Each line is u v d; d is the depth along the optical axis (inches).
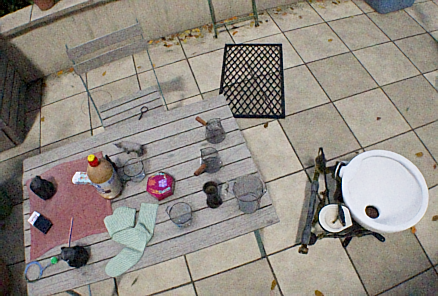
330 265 66.60
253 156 82.06
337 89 91.64
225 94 93.56
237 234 42.72
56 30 93.80
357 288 63.50
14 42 91.12
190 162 49.03
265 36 105.93
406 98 88.33
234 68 98.15
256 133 85.66
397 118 84.93
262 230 71.94
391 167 62.26
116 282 67.87
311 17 110.01
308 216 62.94
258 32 107.14
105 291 66.88
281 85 93.13
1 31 86.30
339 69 95.80
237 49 103.30
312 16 110.30
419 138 81.18
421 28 104.55
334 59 98.19
